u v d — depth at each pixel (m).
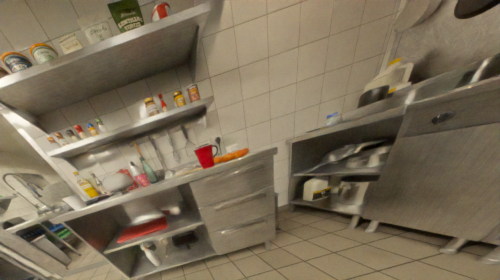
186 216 1.108
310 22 0.835
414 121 0.610
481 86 0.462
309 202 1.351
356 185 1.009
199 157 0.663
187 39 0.697
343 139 1.211
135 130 0.939
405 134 0.646
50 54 0.679
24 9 0.684
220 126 1.069
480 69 0.616
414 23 0.801
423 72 0.876
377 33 0.901
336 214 1.277
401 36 0.884
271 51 0.881
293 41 0.870
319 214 1.355
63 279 1.685
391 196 0.782
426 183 0.659
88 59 0.638
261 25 0.816
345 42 0.904
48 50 0.672
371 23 0.872
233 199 0.793
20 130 0.926
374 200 0.855
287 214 1.531
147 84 0.889
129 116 0.963
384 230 0.960
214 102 0.984
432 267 0.679
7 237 1.421
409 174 0.691
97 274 1.556
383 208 0.836
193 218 1.019
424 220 0.718
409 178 0.696
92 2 0.699
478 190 0.558
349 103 1.101
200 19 0.621
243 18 0.792
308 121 1.133
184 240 1.383
